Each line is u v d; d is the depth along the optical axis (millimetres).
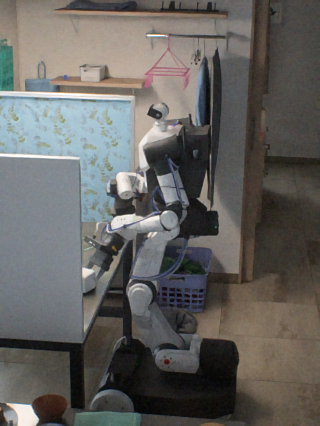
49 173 2610
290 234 6012
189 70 4646
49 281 2742
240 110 4691
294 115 7979
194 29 4564
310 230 6112
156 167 3048
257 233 6020
